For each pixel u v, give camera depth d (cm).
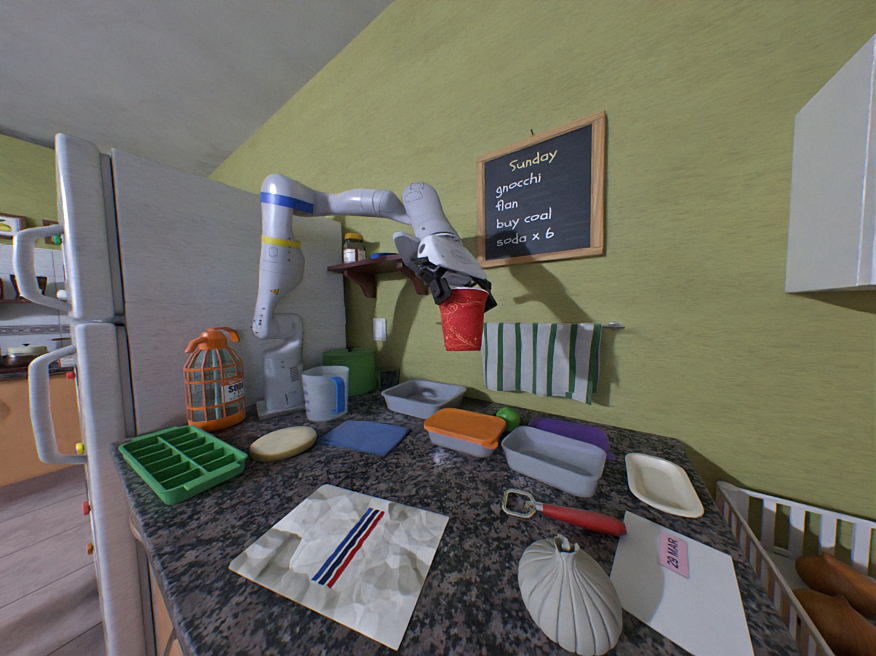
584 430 52.3
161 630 53.6
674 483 36.5
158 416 58.1
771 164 41.5
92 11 84.2
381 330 93.4
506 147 63.4
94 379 50.7
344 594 22.8
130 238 54.3
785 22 39.9
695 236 46.9
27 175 146.9
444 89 74.0
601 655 18.7
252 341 73.4
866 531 35.8
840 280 31.8
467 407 67.2
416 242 41.7
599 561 25.7
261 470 41.2
